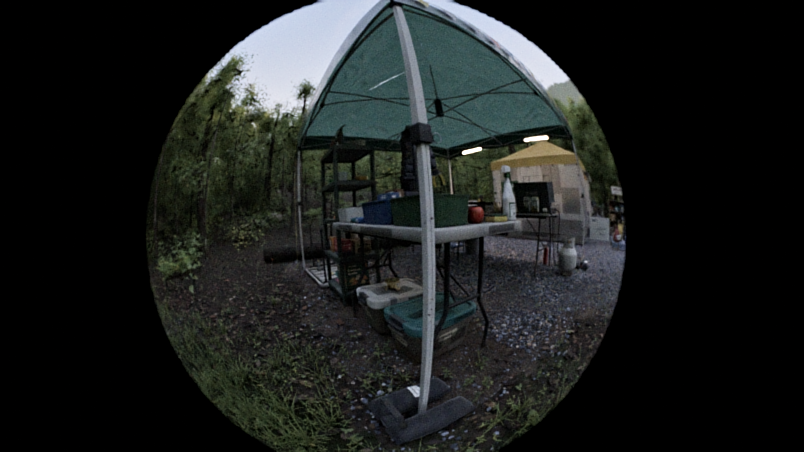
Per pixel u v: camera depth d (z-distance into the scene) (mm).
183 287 1853
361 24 742
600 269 1621
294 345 1251
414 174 1636
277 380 826
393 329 1119
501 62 1203
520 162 4751
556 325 1046
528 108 2182
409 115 3330
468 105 2880
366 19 679
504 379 764
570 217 3572
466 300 980
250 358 961
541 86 1196
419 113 539
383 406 665
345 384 901
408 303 1323
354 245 2042
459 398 654
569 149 15615
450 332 1101
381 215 1037
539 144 4943
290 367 943
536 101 1869
